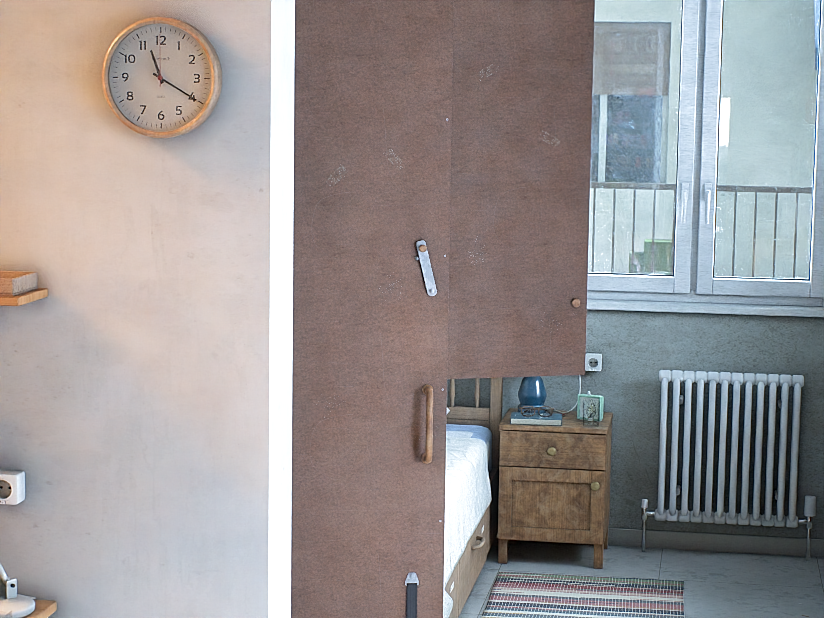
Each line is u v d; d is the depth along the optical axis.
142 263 3.805
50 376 3.867
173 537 3.866
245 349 3.791
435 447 4.301
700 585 6.853
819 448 7.247
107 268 3.818
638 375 7.327
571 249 4.550
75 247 3.824
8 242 3.846
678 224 7.262
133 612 3.901
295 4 4.131
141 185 3.785
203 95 3.716
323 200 4.194
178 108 3.727
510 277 4.516
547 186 4.513
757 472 7.167
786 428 7.132
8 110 3.811
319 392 4.249
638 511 7.393
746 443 7.160
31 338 3.863
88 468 3.878
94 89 3.776
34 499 3.906
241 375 3.799
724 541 7.344
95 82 3.774
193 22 3.726
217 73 3.697
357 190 4.202
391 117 4.191
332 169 4.188
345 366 4.249
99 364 3.846
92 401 3.858
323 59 4.154
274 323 3.819
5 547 3.930
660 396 7.323
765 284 7.236
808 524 7.202
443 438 4.301
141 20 3.707
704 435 7.313
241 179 3.749
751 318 7.228
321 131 4.174
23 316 3.860
